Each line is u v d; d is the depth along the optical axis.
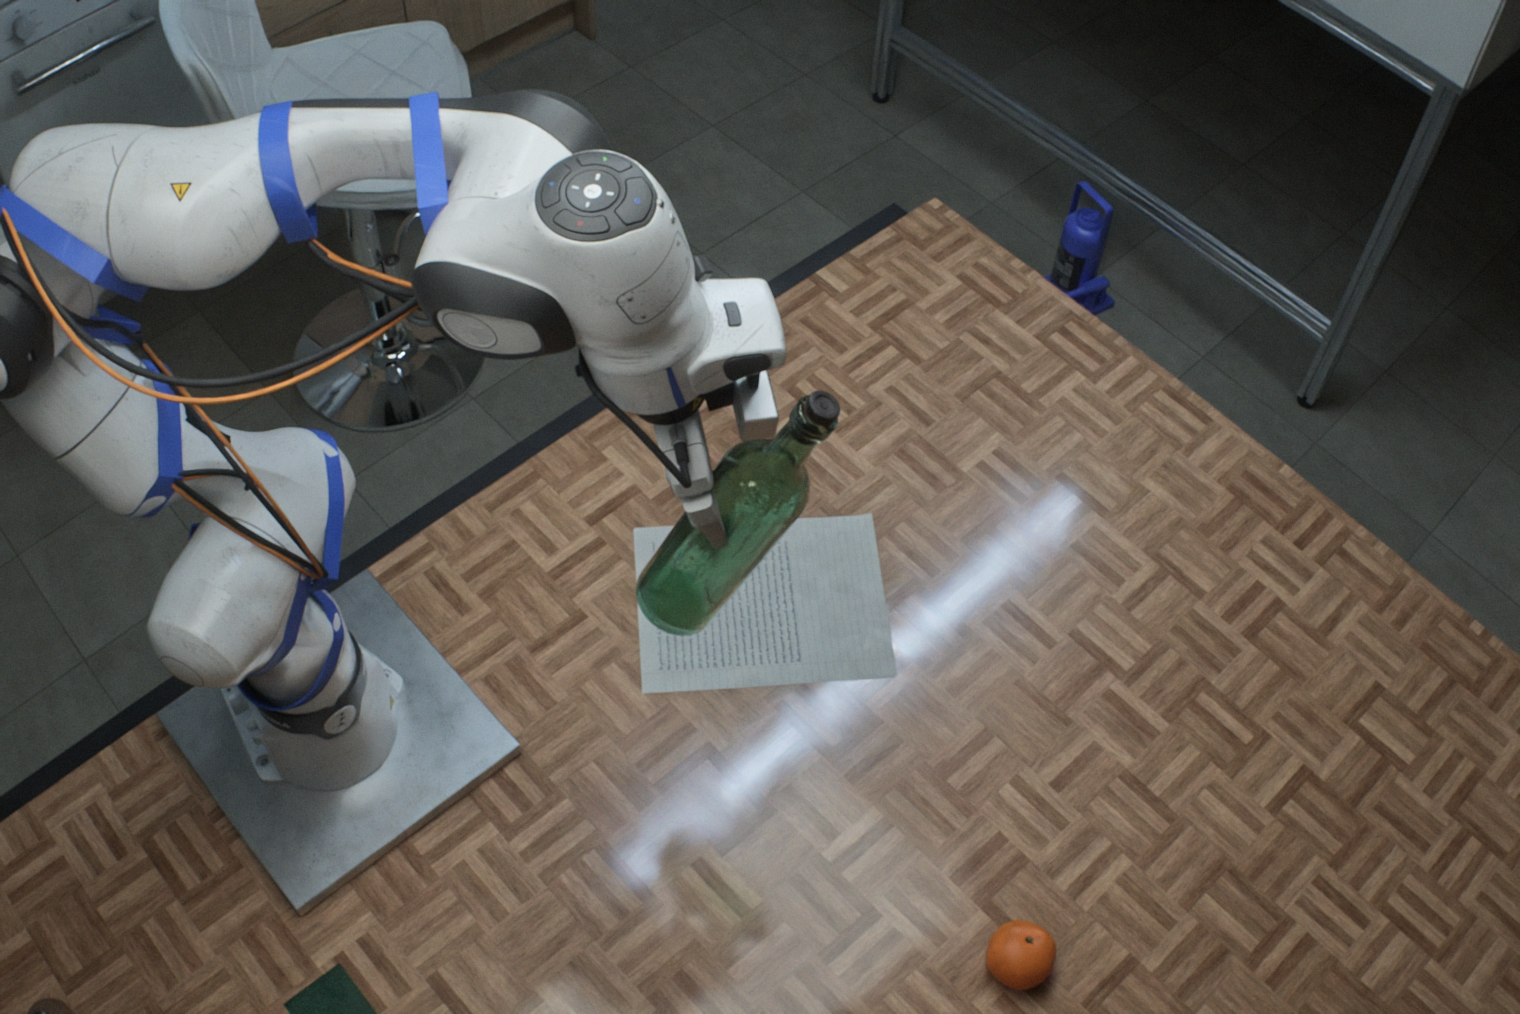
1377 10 2.237
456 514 1.699
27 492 2.669
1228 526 1.733
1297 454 2.847
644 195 0.844
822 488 1.741
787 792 1.513
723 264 3.078
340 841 1.437
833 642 1.619
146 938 1.378
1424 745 1.565
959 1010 1.381
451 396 2.825
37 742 2.363
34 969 1.348
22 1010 1.321
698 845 1.474
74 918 1.384
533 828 1.477
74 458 1.097
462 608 1.625
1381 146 3.442
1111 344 1.896
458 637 1.603
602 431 1.778
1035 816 1.506
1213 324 3.043
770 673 1.594
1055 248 3.152
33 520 2.632
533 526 1.693
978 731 1.562
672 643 1.610
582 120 0.933
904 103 3.419
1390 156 3.421
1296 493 1.767
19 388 0.978
